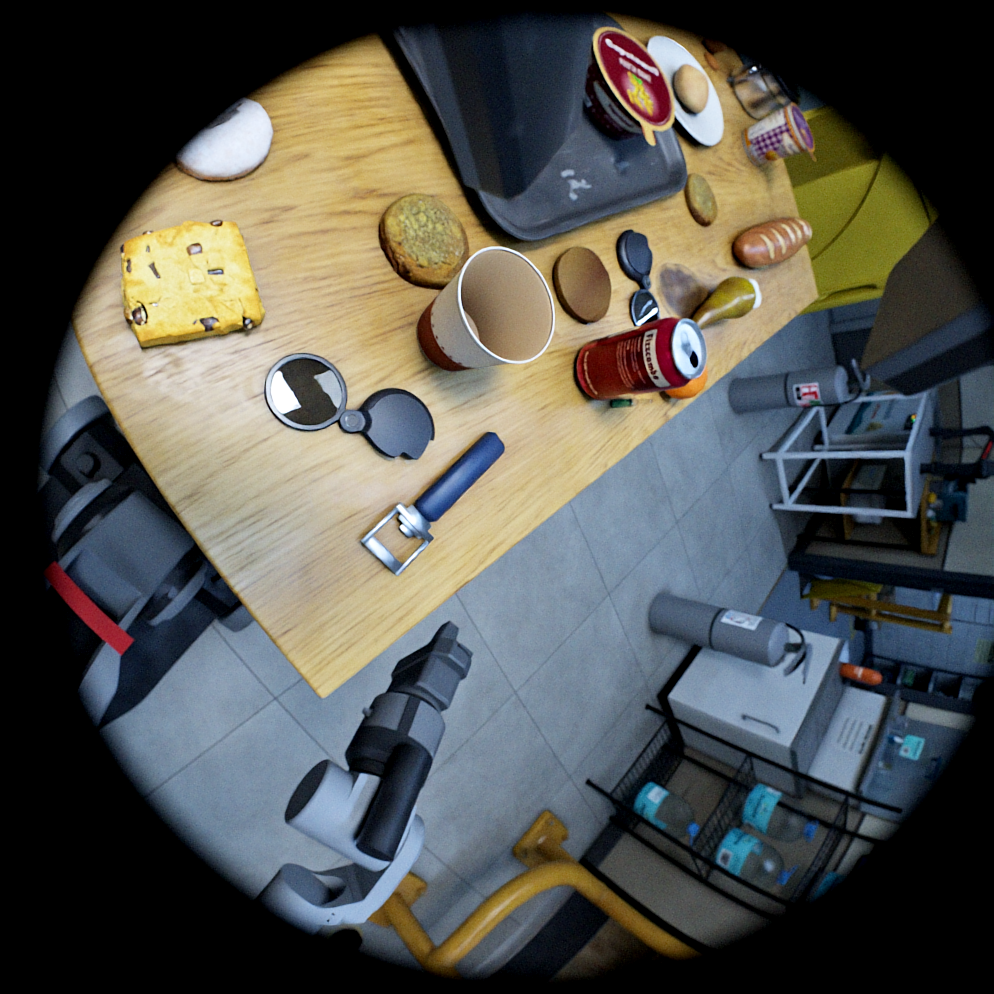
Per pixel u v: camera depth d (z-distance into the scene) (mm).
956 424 3338
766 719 1792
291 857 1125
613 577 1953
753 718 1786
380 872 346
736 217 670
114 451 733
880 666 5201
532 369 421
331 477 311
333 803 337
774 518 3022
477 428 385
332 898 339
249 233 265
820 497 3648
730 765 2054
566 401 450
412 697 445
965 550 2497
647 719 2183
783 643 1699
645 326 385
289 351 288
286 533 294
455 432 372
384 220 314
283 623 294
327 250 298
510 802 1643
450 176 354
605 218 475
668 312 554
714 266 626
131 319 218
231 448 269
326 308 301
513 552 1596
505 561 1575
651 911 1599
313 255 292
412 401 334
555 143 55
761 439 2831
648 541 2102
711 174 620
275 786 1108
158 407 241
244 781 1056
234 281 248
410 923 1166
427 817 1415
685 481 2277
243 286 252
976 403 3125
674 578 2257
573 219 418
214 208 249
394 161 322
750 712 1855
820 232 1463
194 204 240
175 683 960
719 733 1960
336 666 318
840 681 1939
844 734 1810
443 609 1427
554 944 1863
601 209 443
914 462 2169
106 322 217
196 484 257
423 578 360
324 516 309
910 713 1851
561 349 443
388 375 333
